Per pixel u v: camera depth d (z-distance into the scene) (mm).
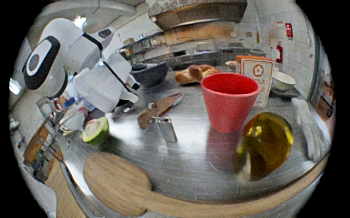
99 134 197
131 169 129
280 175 64
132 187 104
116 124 300
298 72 615
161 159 166
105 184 108
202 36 2125
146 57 2962
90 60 134
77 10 532
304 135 71
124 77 201
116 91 153
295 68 671
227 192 90
